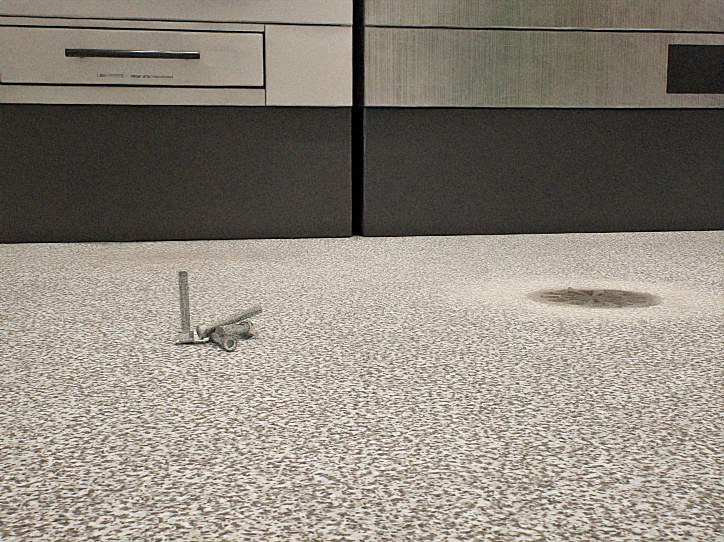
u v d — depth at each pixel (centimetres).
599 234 171.6
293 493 46.1
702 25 171.6
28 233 155.7
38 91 152.4
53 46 151.4
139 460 50.9
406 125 165.0
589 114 170.9
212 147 159.3
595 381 67.5
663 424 57.4
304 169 162.7
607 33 168.7
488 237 166.4
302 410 60.2
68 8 151.5
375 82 162.2
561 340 81.2
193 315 92.6
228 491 46.4
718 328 86.5
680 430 56.2
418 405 61.3
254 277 118.0
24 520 43.0
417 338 81.9
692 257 138.3
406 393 64.2
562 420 58.1
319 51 159.8
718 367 71.8
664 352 76.7
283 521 42.8
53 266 128.1
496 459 51.0
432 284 112.4
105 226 157.8
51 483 47.6
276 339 81.5
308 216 163.8
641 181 174.4
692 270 124.6
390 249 148.2
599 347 78.5
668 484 47.5
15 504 44.9
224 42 156.2
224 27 156.4
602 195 173.3
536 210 171.4
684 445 53.5
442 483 47.5
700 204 177.1
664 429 56.4
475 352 76.6
